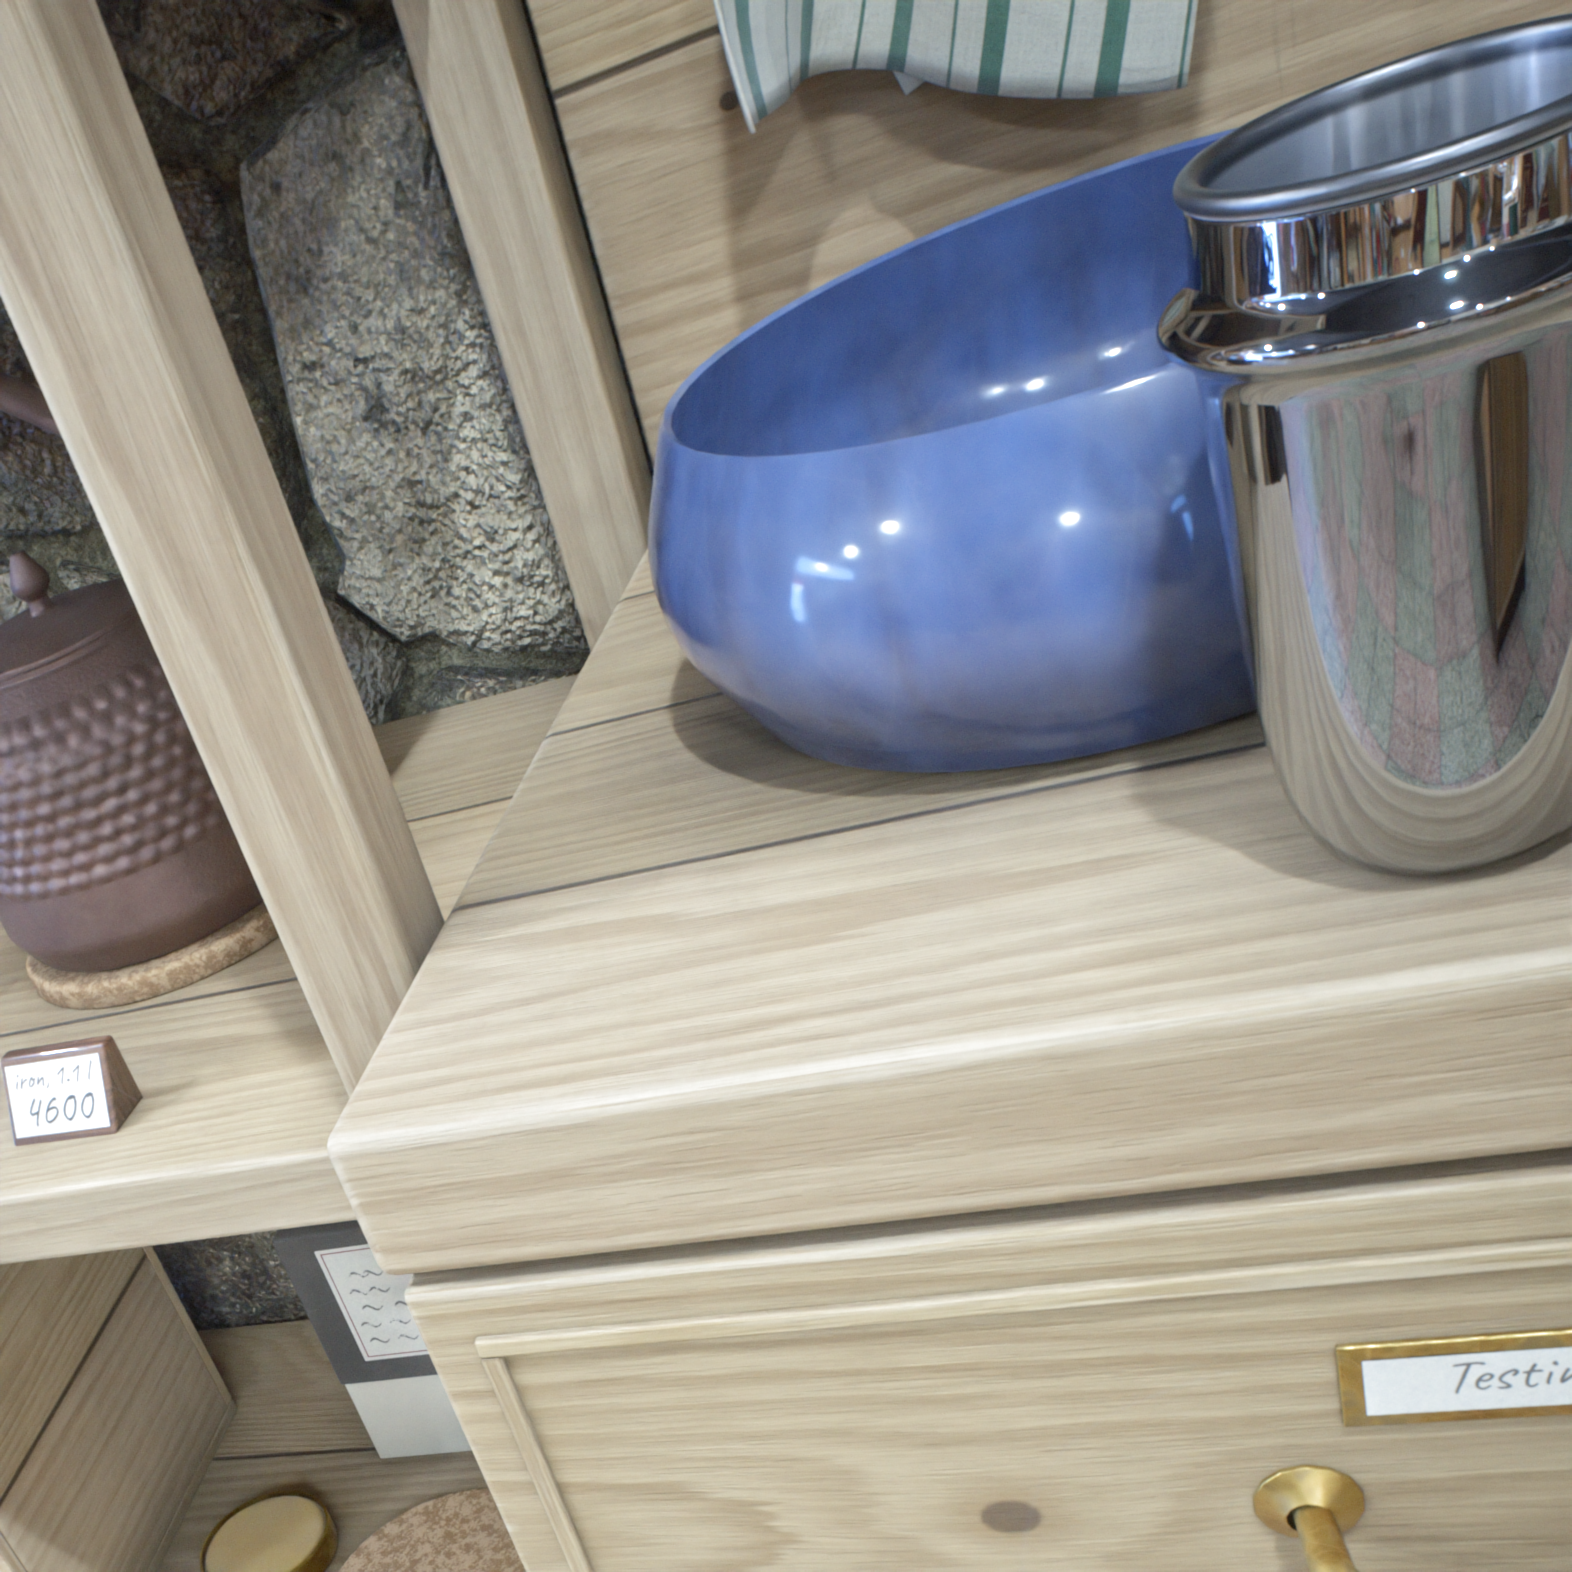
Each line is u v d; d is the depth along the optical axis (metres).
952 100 0.669
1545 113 0.300
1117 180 0.579
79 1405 0.987
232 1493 1.067
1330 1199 0.407
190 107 0.777
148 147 0.457
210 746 0.521
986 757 0.492
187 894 0.726
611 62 0.693
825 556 0.469
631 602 0.713
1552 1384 0.417
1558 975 0.362
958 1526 0.500
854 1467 0.498
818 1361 0.478
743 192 0.707
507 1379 0.512
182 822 0.713
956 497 0.444
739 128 0.694
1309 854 0.418
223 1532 1.018
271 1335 1.175
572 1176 0.464
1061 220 0.592
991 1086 0.414
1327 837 0.398
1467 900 0.385
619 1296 0.484
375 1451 1.049
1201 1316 0.435
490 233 0.721
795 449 0.623
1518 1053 0.374
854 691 0.486
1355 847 0.393
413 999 0.525
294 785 0.521
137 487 0.479
